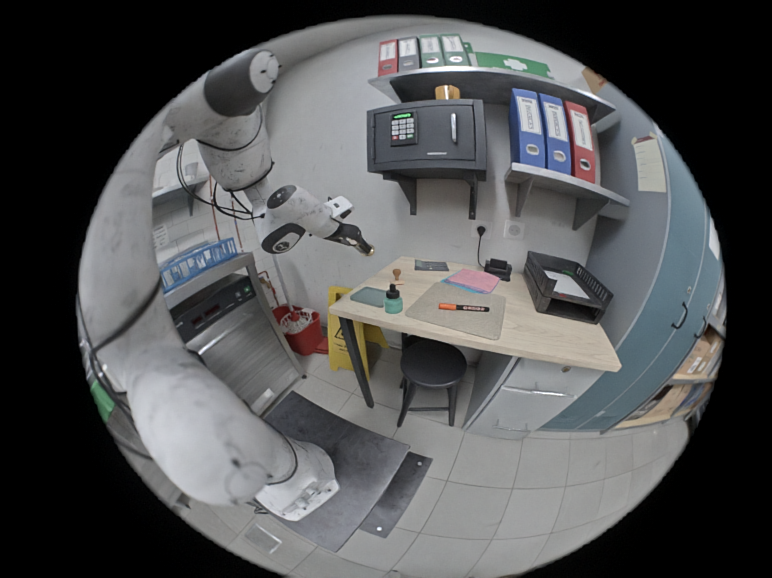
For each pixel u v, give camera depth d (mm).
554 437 666
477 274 727
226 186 178
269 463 73
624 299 344
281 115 623
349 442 332
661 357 244
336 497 209
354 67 335
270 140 770
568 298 445
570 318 471
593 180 275
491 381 609
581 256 616
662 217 124
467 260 865
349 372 1194
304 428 350
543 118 230
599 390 441
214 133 76
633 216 255
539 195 570
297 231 367
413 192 737
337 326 1058
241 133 108
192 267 557
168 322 95
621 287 363
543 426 669
